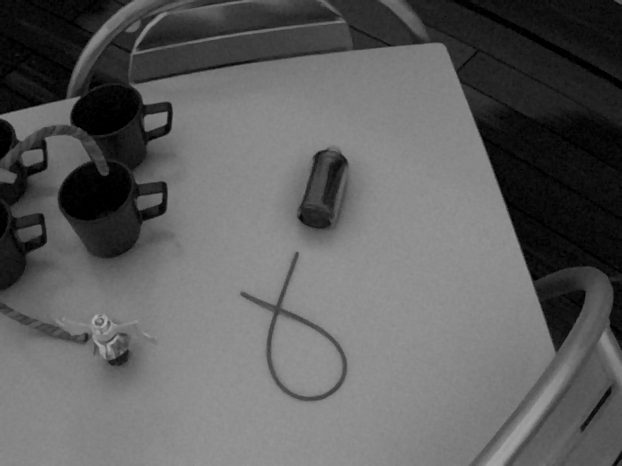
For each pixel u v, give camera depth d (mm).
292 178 951
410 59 1039
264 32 1282
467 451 852
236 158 955
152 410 834
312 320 887
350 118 992
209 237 912
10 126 842
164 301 879
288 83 1005
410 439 850
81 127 883
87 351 850
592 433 804
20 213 903
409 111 1005
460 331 899
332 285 904
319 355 873
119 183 863
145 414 832
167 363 854
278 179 949
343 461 835
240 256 907
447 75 1034
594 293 796
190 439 827
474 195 966
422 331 895
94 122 907
